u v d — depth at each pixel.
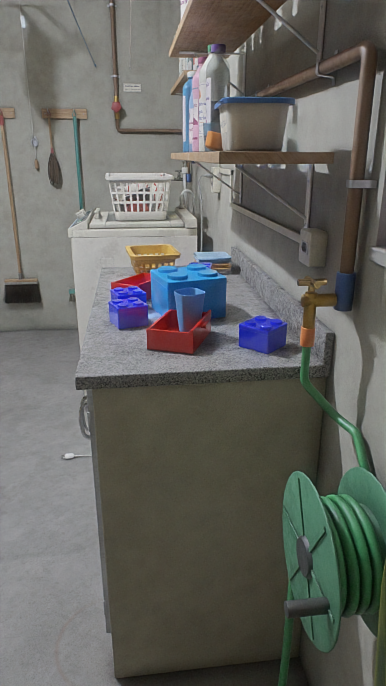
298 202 1.212
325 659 1.159
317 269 1.105
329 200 1.022
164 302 1.300
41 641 1.401
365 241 0.871
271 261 1.472
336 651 1.088
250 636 1.308
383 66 0.786
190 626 1.269
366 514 0.780
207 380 1.020
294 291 1.271
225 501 1.148
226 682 1.293
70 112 3.379
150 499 1.121
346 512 0.778
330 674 1.130
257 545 1.205
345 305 0.901
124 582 1.193
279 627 1.310
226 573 1.223
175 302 1.278
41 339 3.687
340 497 0.817
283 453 1.123
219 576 1.224
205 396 1.049
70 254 3.720
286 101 0.883
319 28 1.021
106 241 2.390
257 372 1.028
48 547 1.736
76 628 1.440
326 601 0.718
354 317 0.928
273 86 1.256
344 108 0.933
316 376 1.048
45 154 3.466
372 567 0.740
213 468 1.113
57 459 2.237
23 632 1.427
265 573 1.239
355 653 0.988
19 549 1.727
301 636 1.335
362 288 0.890
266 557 1.222
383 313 0.819
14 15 3.167
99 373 0.997
